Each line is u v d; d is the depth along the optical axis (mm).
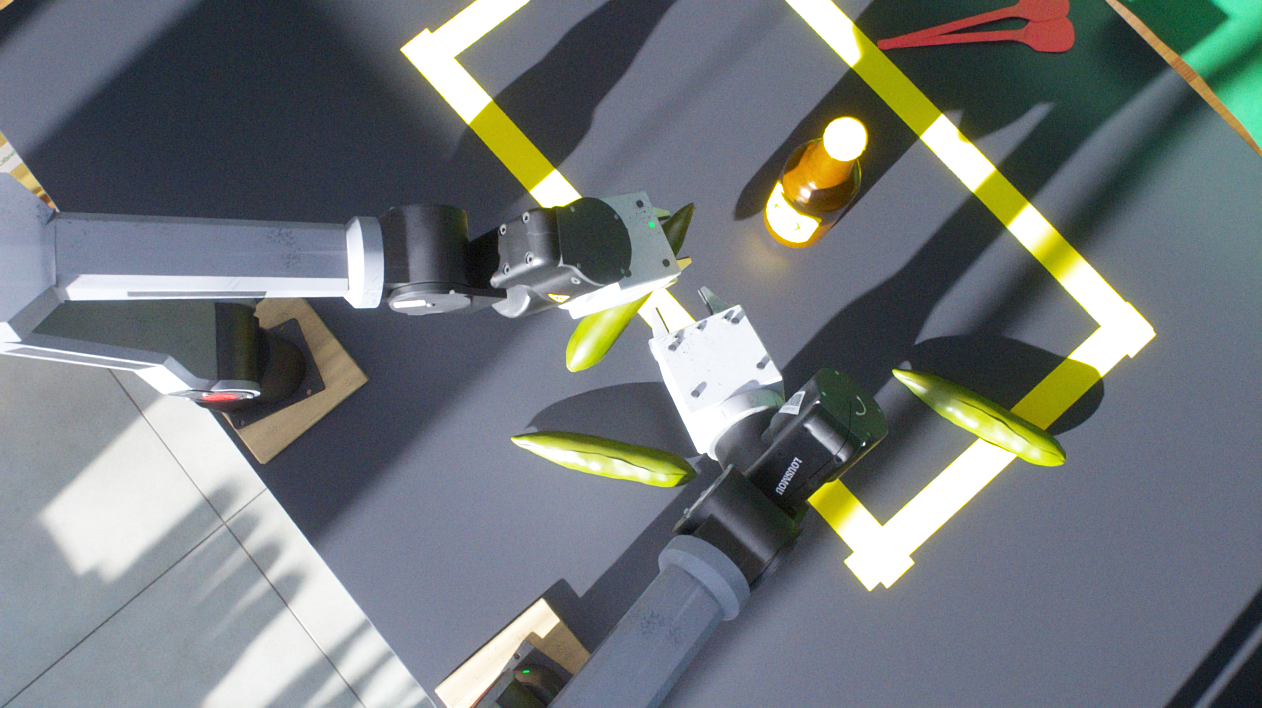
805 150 750
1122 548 827
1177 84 902
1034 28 911
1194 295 866
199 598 1695
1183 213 879
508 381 856
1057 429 845
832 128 677
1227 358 855
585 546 830
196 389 680
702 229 880
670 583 485
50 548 1712
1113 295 866
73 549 1711
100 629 1686
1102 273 870
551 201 885
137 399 1758
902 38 907
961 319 863
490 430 849
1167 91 901
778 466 539
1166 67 905
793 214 785
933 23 914
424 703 1661
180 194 889
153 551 1710
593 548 830
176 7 923
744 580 491
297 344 849
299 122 901
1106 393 850
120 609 1692
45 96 908
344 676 1670
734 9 918
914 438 845
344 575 827
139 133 900
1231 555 825
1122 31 912
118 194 890
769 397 604
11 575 1704
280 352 783
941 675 809
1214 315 862
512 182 889
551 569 827
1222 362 855
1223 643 812
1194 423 845
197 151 897
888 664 811
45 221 448
